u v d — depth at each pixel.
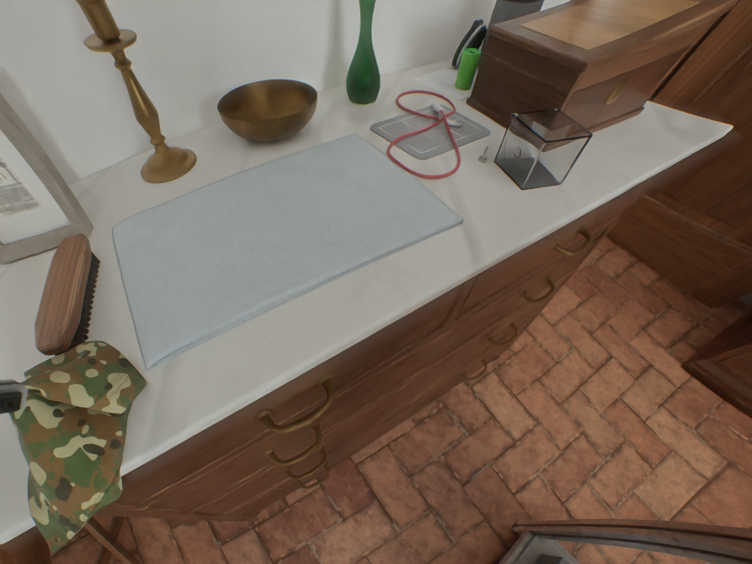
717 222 1.283
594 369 1.299
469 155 0.477
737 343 1.176
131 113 0.466
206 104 0.517
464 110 0.550
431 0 0.563
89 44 0.328
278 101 0.525
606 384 1.266
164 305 0.345
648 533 0.538
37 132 0.422
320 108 0.558
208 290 0.356
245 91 0.503
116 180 0.481
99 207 0.451
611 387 1.258
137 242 0.396
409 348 0.526
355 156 0.464
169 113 0.497
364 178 0.439
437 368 0.773
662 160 0.472
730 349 1.143
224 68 0.486
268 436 0.487
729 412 1.191
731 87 1.123
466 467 1.146
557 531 0.790
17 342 0.343
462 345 0.729
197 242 0.392
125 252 0.392
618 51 0.392
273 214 0.409
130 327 0.346
